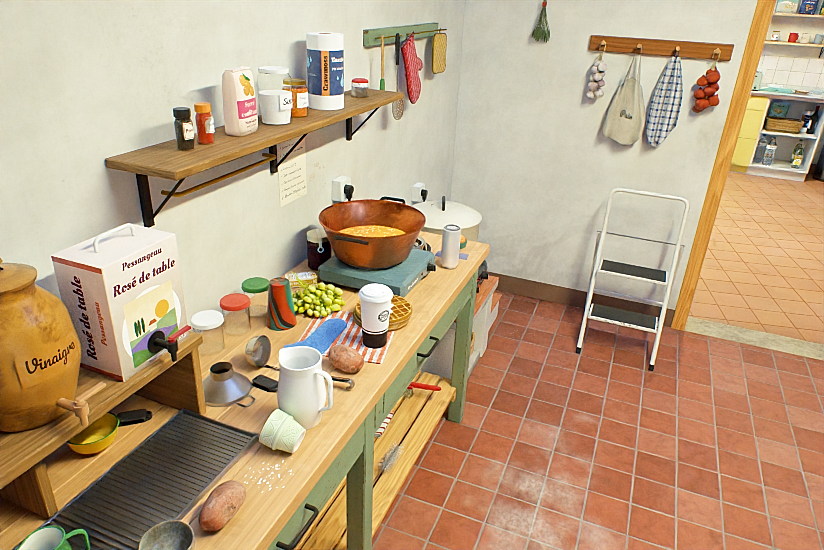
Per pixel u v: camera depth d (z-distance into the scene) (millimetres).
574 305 3798
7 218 1150
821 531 2266
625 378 3115
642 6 3029
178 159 1342
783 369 3251
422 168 3245
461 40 3420
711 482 2470
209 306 1778
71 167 1257
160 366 1227
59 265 1103
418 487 2381
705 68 3027
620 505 2339
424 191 3170
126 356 1158
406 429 2405
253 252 1932
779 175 6745
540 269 3792
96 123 1291
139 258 1138
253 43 1723
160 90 1438
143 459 1272
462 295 2318
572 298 3785
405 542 2143
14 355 950
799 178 6682
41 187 1203
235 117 1533
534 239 3730
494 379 3060
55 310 1011
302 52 1962
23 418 1008
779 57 6669
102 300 1094
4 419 999
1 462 964
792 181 6661
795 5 6354
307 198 2179
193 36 1502
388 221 2188
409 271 2001
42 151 1189
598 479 2459
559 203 3582
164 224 1539
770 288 4159
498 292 3937
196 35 1511
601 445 2645
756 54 2913
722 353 3371
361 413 1457
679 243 3139
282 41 1850
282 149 1964
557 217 3620
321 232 2126
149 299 1184
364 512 1726
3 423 1006
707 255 4646
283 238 2083
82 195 1295
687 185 3271
